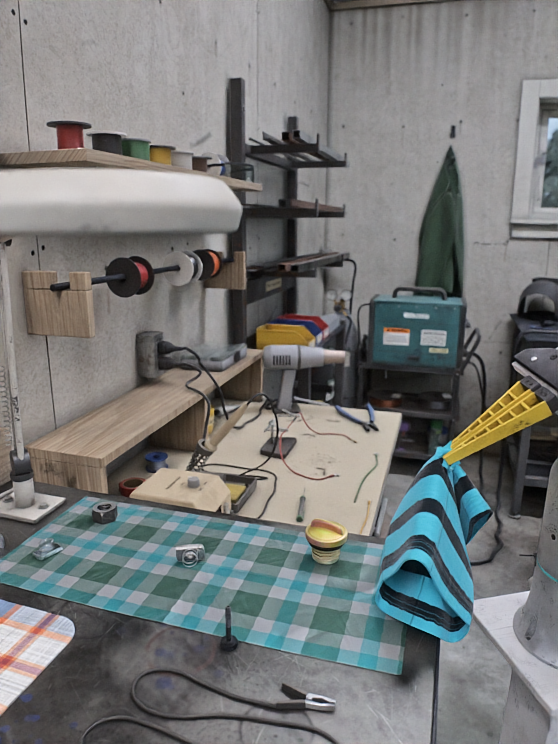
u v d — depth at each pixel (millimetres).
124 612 596
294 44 2361
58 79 987
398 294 3206
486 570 2169
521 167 2846
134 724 459
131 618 589
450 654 1735
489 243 2998
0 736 443
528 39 2705
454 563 567
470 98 2848
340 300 3000
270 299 2326
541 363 586
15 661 522
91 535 746
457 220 2900
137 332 1331
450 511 572
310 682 507
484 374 2799
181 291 1536
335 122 3070
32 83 926
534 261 2955
